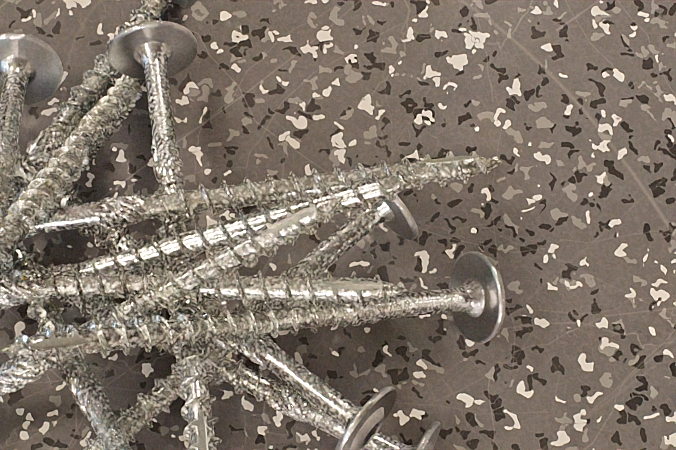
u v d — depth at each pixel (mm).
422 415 477
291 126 501
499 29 512
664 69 510
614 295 489
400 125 502
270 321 445
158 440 472
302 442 473
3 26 507
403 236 480
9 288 445
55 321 458
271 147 499
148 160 496
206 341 465
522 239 493
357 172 454
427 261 490
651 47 512
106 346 423
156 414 459
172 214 455
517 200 496
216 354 462
